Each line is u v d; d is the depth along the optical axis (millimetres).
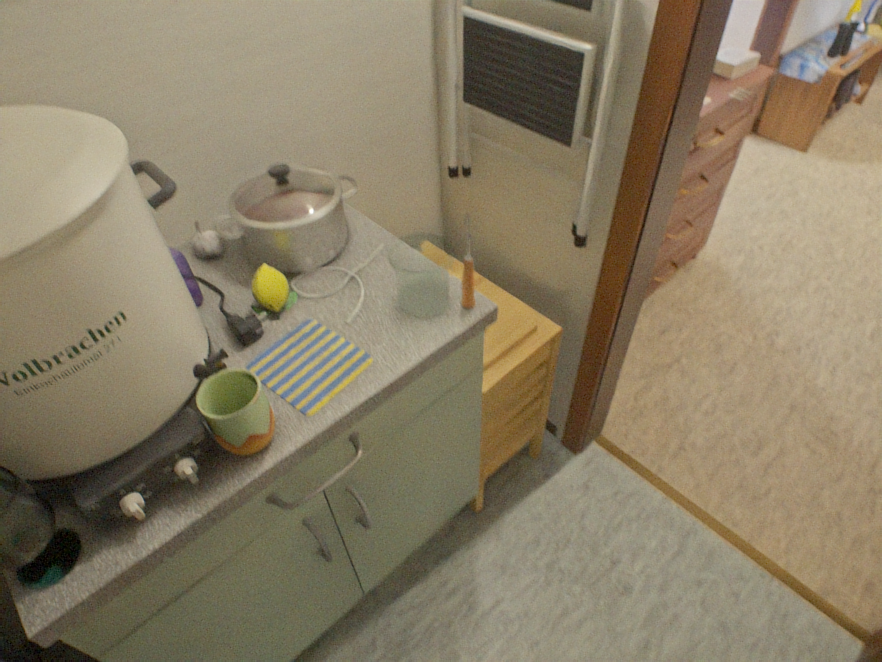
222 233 983
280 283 950
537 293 1512
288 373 881
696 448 1777
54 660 1380
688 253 2255
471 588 1495
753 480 1693
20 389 571
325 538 1050
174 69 940
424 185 1532
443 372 1032
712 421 1846
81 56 836
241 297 1009
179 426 727
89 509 657
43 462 652
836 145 3106
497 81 1135
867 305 2209
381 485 1096
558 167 1226
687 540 1571
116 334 619
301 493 912
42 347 558
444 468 1269
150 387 688
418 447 1122
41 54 799
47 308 542
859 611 1421
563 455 1772
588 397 1558
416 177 1494
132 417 683
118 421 670
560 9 1020
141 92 923
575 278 1371
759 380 1960
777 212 2660
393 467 1092
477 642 1402
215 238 1070
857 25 2742
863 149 3073
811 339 2088
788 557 1527
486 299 992
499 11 1122
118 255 597
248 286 1030
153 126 965
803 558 1524
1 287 502
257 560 925
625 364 2025
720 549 1550
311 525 959
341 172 1310
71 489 668
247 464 772
